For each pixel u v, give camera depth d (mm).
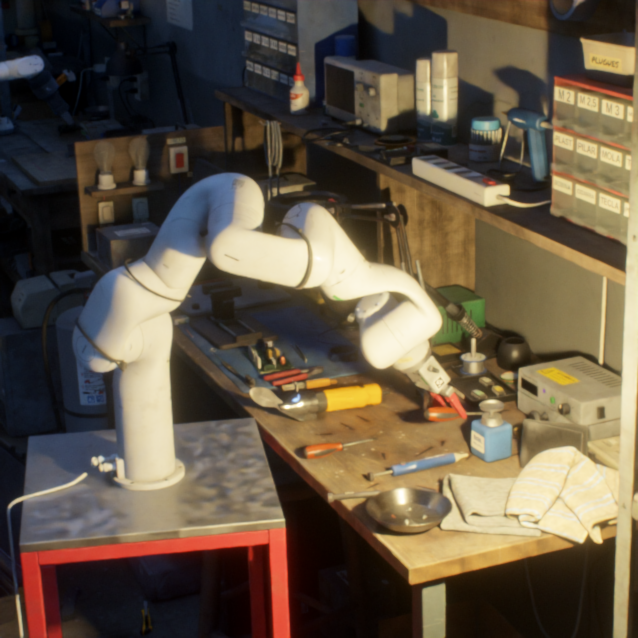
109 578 4038
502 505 2406
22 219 6385
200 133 4036
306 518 3695
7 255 6256
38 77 5326
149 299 2329
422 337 2448
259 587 2882
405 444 2720
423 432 2771
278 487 3105
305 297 3567
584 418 2661
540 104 3085
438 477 2581
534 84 3095
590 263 2421
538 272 3198
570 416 2689
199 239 2323
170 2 5306
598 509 2375
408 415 2851
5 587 3859
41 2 7155
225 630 3705
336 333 3310
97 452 2663
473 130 3090
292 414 2821
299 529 3697
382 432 2776
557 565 3318
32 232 5075
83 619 3834
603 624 3172
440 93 3211
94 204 3978
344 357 3136
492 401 2647
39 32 6755
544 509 2344
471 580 3740
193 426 2763
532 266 3218
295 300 3551
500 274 3356
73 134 5790
